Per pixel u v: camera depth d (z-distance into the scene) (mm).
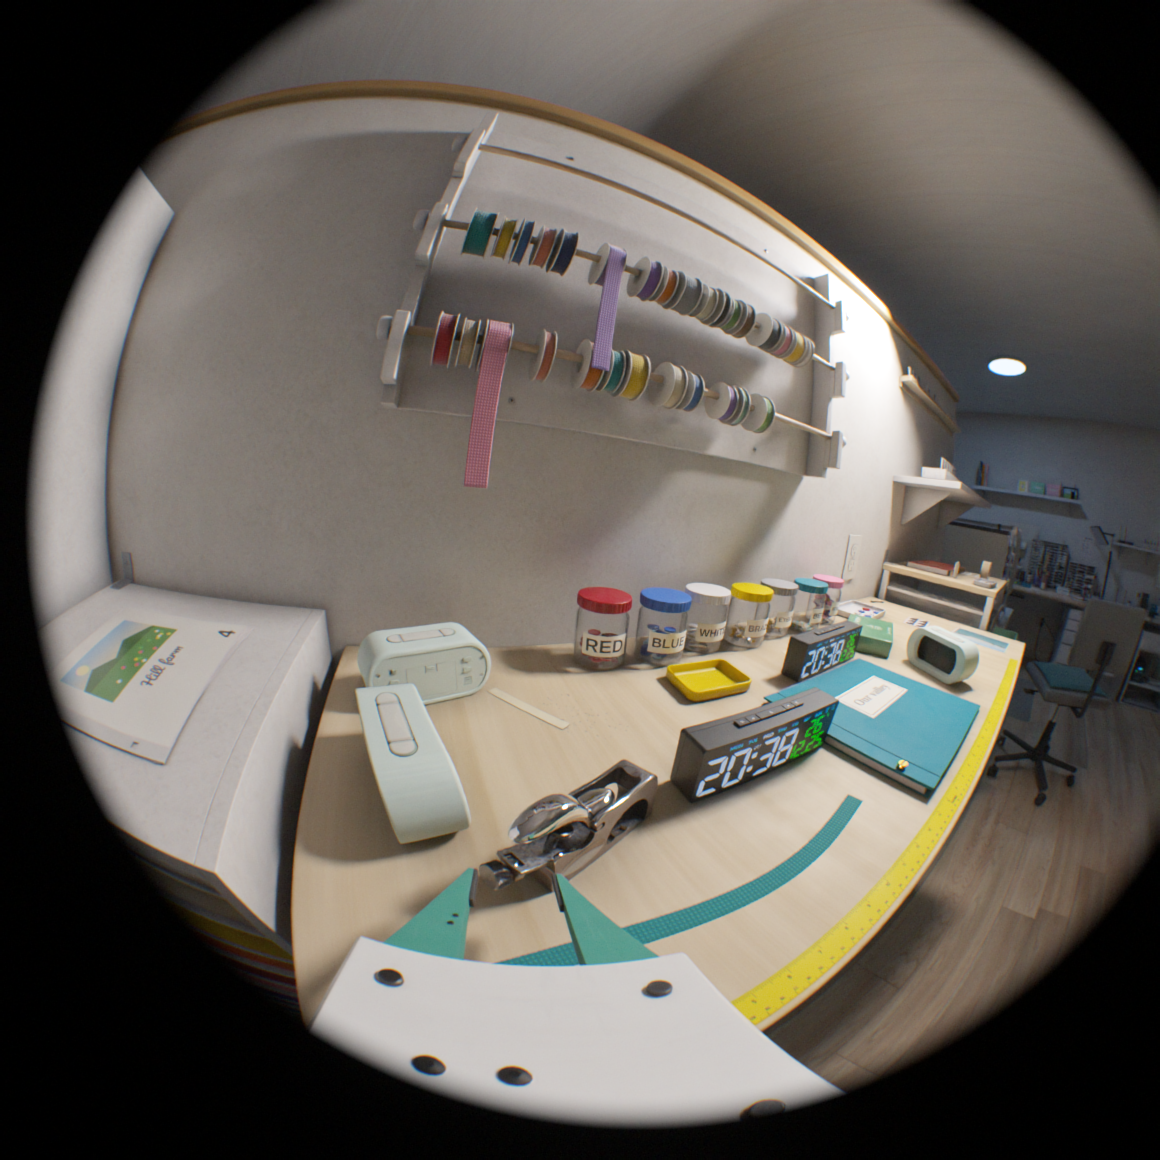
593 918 89
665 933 119
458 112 291
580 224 422
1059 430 2084
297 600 329
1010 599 2559
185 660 138
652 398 487
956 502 1189
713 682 446
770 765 275
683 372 459
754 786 259
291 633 266
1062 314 931
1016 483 2576
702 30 381
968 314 1466
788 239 639
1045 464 2263
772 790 252
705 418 570
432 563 418
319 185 232
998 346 1616
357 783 179
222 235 169
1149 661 902
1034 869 354
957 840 704
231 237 180
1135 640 505
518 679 398
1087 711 1115
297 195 219
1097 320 745
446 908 75
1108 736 754
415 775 155
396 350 294
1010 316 1253
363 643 290
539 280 414
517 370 424
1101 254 396
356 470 357
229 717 127
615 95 695
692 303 455
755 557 687
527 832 136
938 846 148
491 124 287
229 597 273
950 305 1473
